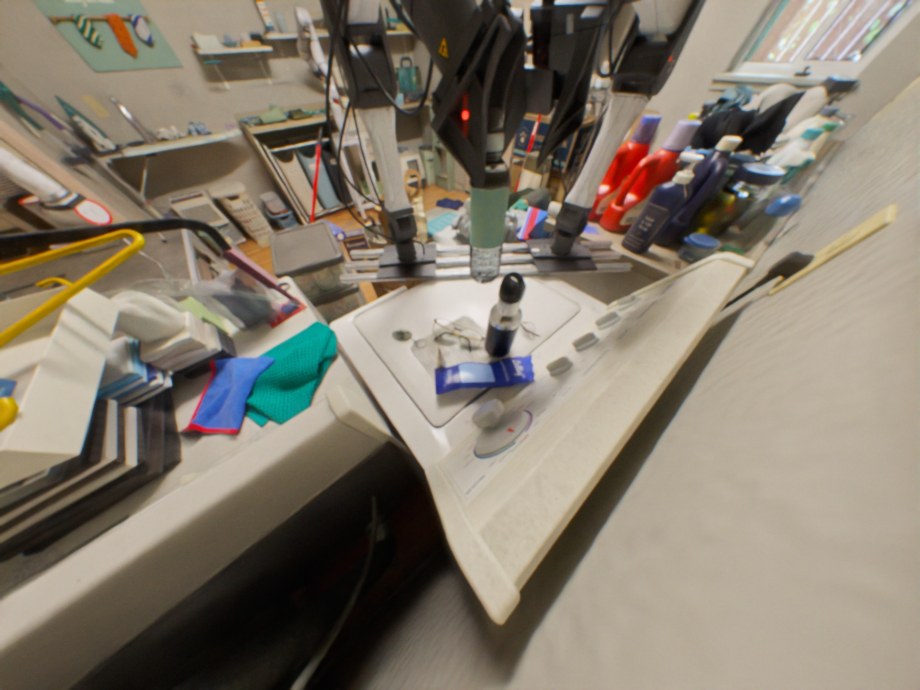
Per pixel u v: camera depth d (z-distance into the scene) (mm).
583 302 623
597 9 205
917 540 81
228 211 2542
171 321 432
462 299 639
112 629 250
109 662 292
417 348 539
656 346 285
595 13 206
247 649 428
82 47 1572
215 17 1803
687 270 429
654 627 123
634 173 715
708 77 1305
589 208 571
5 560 315
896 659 68
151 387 416
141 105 1840
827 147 1151
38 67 1532
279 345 550
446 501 244
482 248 356
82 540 342
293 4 1983
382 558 821
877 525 90
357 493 528
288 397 463
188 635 414
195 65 1877
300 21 1739
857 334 169
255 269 503
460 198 3184
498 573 164
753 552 115
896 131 518
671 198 626
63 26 1499
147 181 2085
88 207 1033
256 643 442
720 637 100
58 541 342
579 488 197
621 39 1464
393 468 596
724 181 701
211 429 428
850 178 510
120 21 1575
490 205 304
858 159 591
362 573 499
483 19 188
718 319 455
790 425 153
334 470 360
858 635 75
